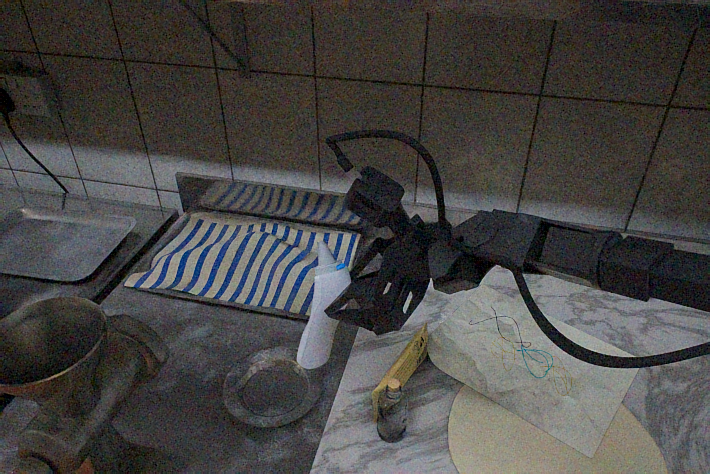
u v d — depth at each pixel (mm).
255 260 1047
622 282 396
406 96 982
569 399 777
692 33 815
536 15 580
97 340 590
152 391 832
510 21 868
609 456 705
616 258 399
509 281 989
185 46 1034
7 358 568
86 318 601
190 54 1041
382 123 1024
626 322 903
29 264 1083
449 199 1082
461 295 960
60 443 564
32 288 1027
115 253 1114
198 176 1168
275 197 1144
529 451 712
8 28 1110
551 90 913
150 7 1007
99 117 1182
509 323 902
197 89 1081
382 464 700
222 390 810
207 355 890
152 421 789
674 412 761
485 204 1068
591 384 798
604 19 566
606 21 567
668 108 883
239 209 1188
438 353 847
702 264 377
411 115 1000
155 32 1033
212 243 1125
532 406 768
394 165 1069
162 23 1019
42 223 1200
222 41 1010
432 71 945
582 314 919
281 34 974
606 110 909
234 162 1161
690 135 899
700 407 767
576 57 874
